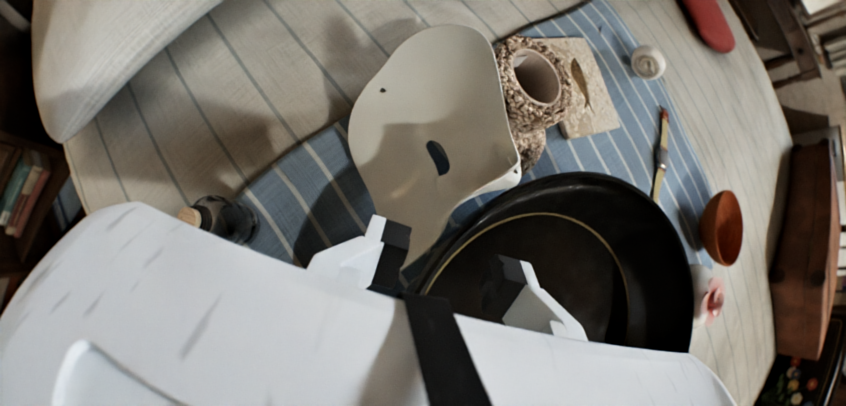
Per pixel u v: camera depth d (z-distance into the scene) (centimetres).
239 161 26.4
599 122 33.8
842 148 68.1
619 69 37.0
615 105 36.2
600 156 34.8
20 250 28.0
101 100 17.6
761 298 48.2
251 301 5.1
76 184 20.9
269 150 27.2
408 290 21.6
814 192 45.4
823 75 78.2
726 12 55.0
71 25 11.4
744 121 48.9
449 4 32.1
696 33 46.3
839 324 36.8
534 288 10.4
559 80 22.3
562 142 33.6
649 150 37.3
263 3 27.3
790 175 57.9
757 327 47.7
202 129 25.5
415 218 25.9
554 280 31.2
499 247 30.0
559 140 33.5
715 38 42.4
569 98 22.1
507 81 21.2
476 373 5.0
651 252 29.9
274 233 26.2
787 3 62.7
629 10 40.1
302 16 28.3
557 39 33.5
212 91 25.7
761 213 49.0
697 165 40.3
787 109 121.8
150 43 18.8
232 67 26.3
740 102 49.1
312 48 28.4
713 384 6.8
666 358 7.7
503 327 7.1
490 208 21.1
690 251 38.7
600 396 5.8
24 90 18.2
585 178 23.8
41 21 9.6
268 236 26.1
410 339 5.8
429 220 24.7
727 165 44.5
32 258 32.8
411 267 28.9
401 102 25.1
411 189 26.8
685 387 6.6
